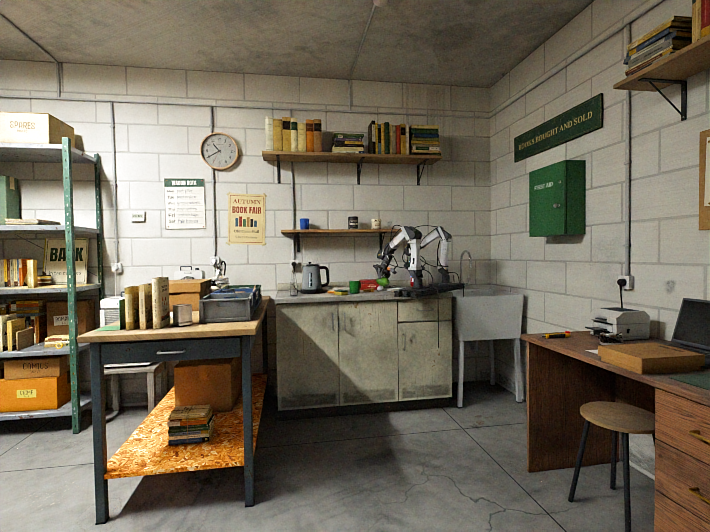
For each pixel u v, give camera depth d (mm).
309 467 2212
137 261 3138
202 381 2438
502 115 3392
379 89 3425
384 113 3417
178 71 3152
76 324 2684
